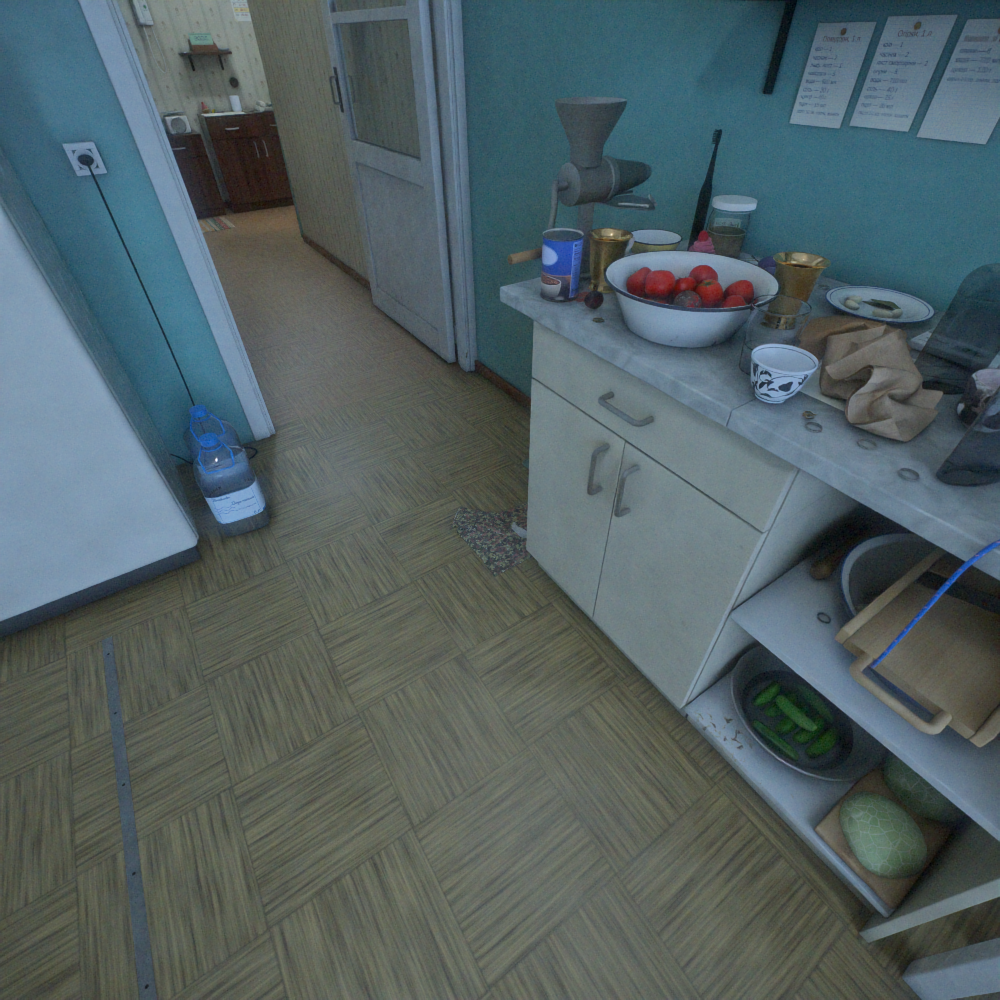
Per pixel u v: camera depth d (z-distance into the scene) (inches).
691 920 38.23
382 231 106.54
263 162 189.33
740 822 42.93
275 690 52.10
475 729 48.94
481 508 71.78
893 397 25.69
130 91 54.78
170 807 44.27
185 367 72.85
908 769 39.37
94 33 51.23
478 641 56.04
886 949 36.90
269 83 138.55
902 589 30.89
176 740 48.49
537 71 60.50
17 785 45.72
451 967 36.46
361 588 61.61
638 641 47.43
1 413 44.46
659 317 31.96
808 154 40.88
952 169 34.33
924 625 29.50
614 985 35.67
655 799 44.29
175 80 174.30
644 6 47.20
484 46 66.16
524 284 42.58
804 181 41.84
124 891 39.93
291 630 57.35
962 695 26.38
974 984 30.75
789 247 44.72
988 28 30.62
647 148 52.43
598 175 38.09
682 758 46.77
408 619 58.26
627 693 51.43
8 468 46.96
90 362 46.25
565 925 38.10
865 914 38.38
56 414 46.70
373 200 104.42
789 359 28.56
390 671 53.51
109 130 55.81
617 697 51.13
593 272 40.32
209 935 37.91
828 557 38.41
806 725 42.32
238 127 179.96
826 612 36.17
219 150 180.56
